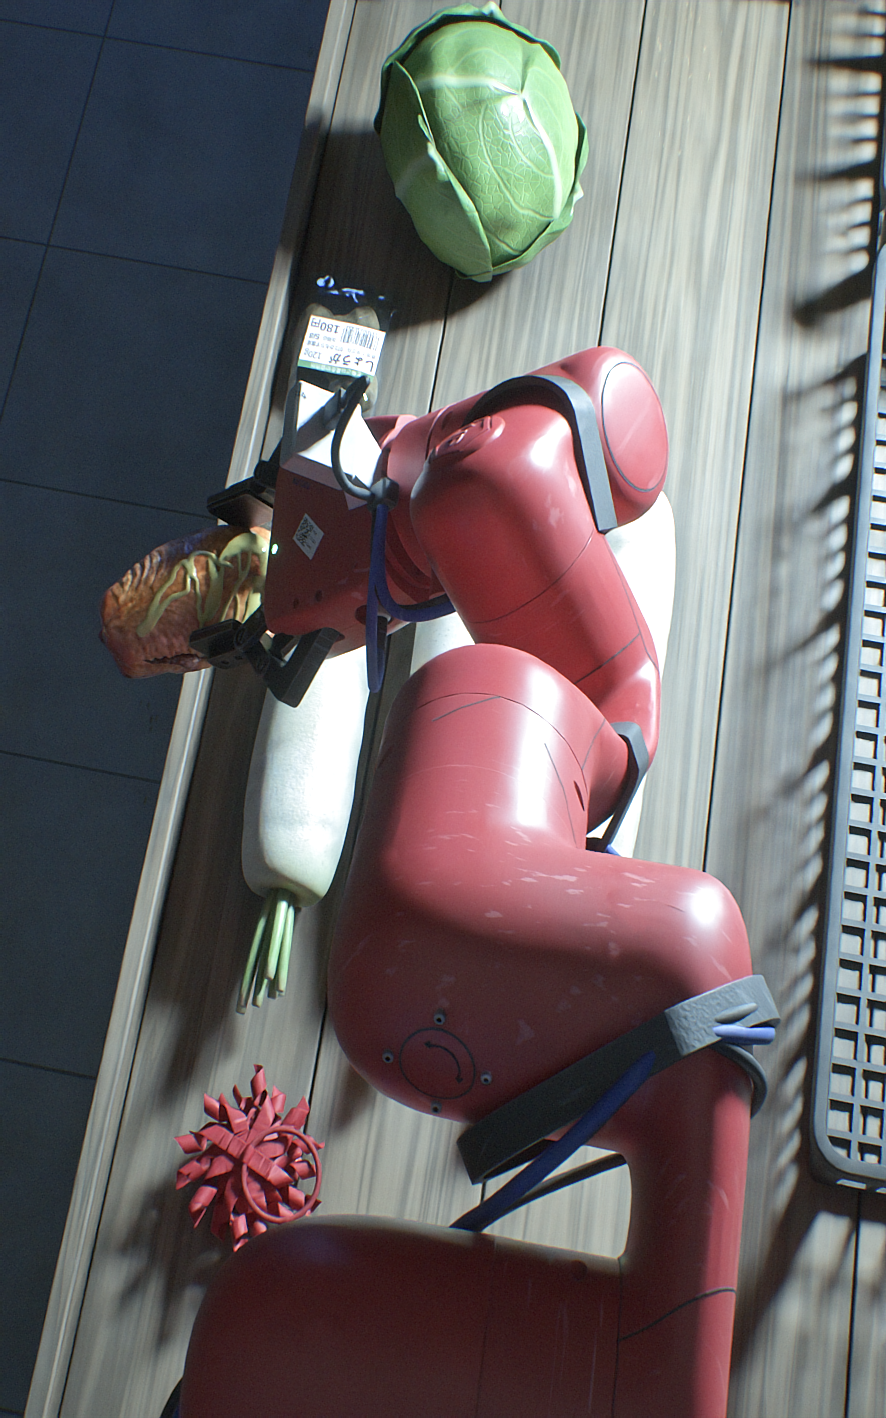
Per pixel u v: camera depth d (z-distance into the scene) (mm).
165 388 2234
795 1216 1167
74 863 2013
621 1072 555
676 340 1403
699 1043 551
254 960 1177
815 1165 1144
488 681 665
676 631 1314
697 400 1384
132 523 2166
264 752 1213
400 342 1401
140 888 1211
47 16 2441
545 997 565
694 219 1444
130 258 2302
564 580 795
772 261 1431
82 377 2239
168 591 1032
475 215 1328
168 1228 1161
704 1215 551
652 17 1517
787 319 1411
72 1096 1921
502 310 1412
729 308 1414
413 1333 546
